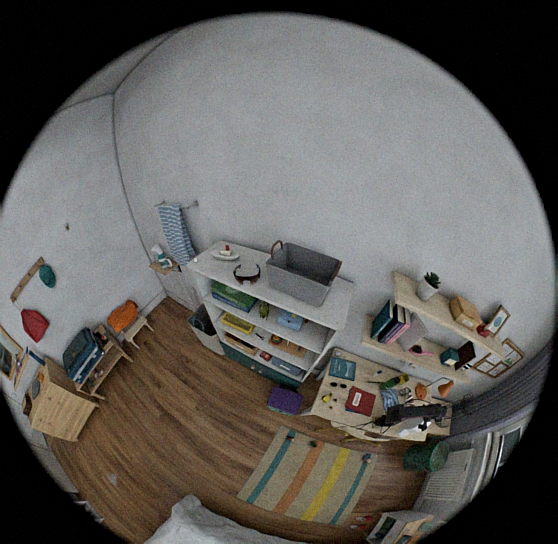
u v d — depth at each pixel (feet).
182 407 4.463
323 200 1.963
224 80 0.966
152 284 6.822
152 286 6.858
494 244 0.797
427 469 1.787
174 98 1.244
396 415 1.758
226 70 0.801
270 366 4.397
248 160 1.963
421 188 1.184
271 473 3.199
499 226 0.613
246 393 5.066
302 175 1.842
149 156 2.449
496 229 0.677
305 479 3.019
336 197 1.851
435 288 1.495
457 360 1.719
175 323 6.799
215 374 5.447
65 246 2.446
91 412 3.141
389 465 2.862
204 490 2.517
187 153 2.170
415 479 1.994
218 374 5.458
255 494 2.629
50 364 1.959
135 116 1.549
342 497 2.348
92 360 3.274
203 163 2.241
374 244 2.006
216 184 2.474
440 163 0.823
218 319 4.226
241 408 4.698
